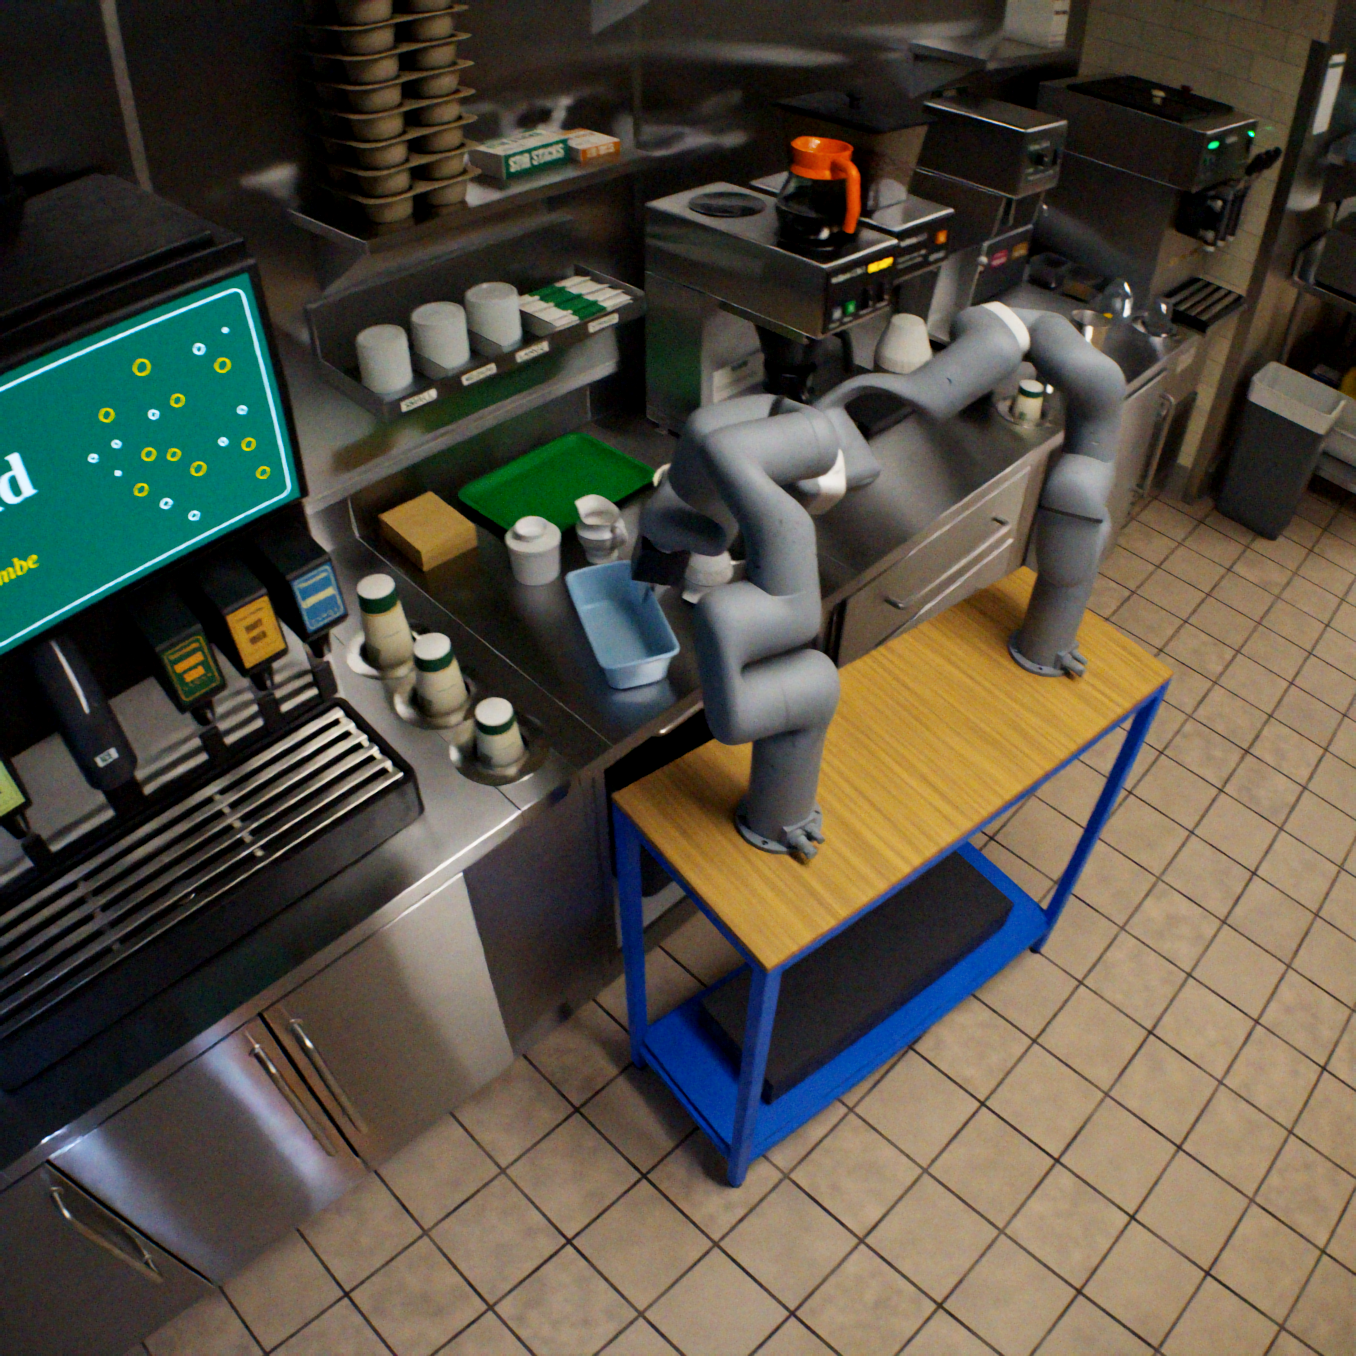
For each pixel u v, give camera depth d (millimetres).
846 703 1676
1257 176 2743
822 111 1956
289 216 1587
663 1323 1772
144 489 1062
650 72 1965
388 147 1413
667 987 2321
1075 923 2435
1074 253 3030
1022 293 2961
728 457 1180
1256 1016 2221
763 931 1368
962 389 1382
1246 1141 1995
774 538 1194
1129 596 3351
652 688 1727
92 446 989
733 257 1895
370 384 1743
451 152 1489
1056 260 3091
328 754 1498
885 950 2110
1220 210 2720
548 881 1815
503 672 1751
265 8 1359
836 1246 1884
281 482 1204
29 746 1138
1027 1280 1813
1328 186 3055
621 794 1537
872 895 1409
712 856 1457
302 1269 1812
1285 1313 1704
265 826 1477
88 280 951
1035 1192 1950
